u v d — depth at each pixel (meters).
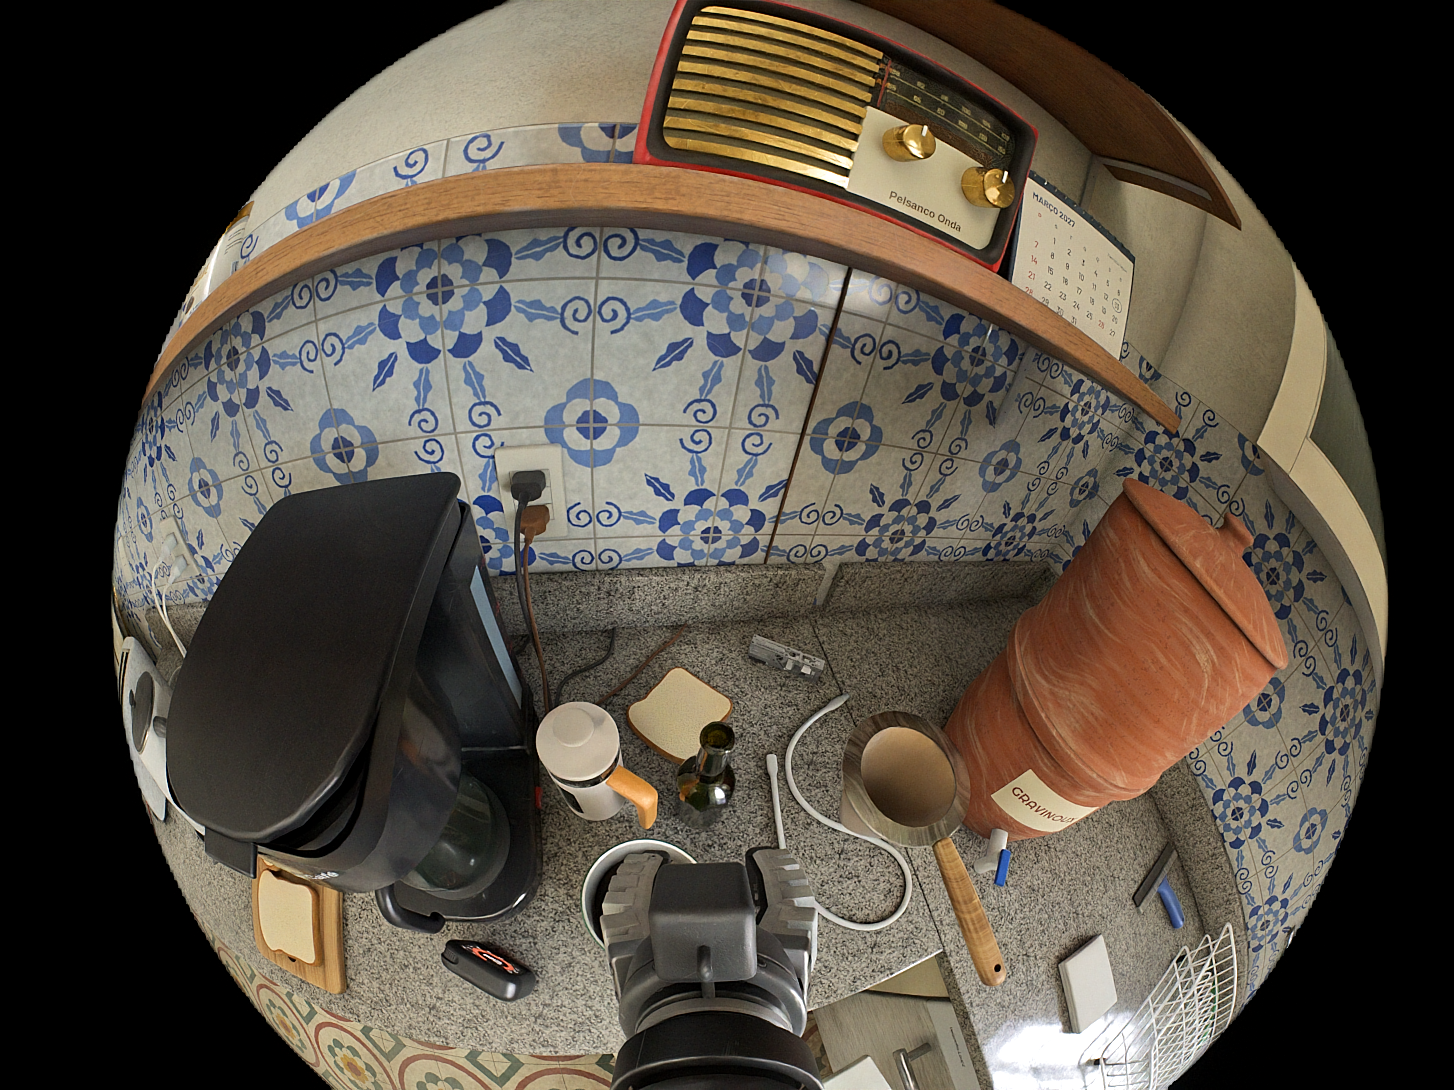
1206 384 0.387
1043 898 0.396
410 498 0.213
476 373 0.315
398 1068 0.353
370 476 0.337
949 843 0.223
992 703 0.419
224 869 0.145
